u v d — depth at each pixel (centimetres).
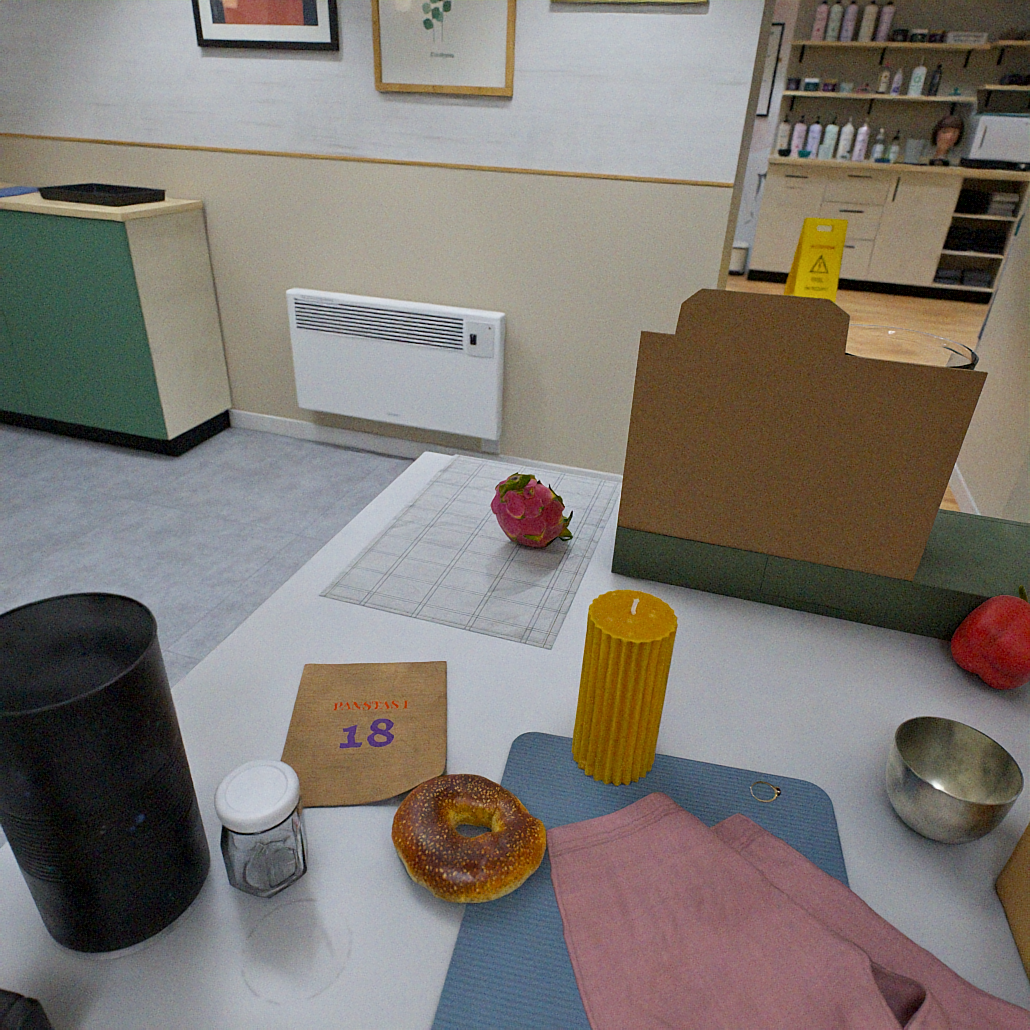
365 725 62.6
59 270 248.5
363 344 261.9
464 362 253.2
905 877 52.3
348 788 56.8
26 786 37.8
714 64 200.2
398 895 49.6
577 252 233.4
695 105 205.9
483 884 48.0
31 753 36.8
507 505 82.6
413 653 71.2
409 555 86.2
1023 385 233.2
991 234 551.0
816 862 52.7
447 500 98.4
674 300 231.1
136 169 267.1
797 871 51.5
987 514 242.6
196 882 48.0
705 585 81.9
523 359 255.1
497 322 243.1
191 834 46.7
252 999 43.5
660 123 210.4
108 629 45.2
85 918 43.2
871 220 564.1
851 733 64.3
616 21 202.6
